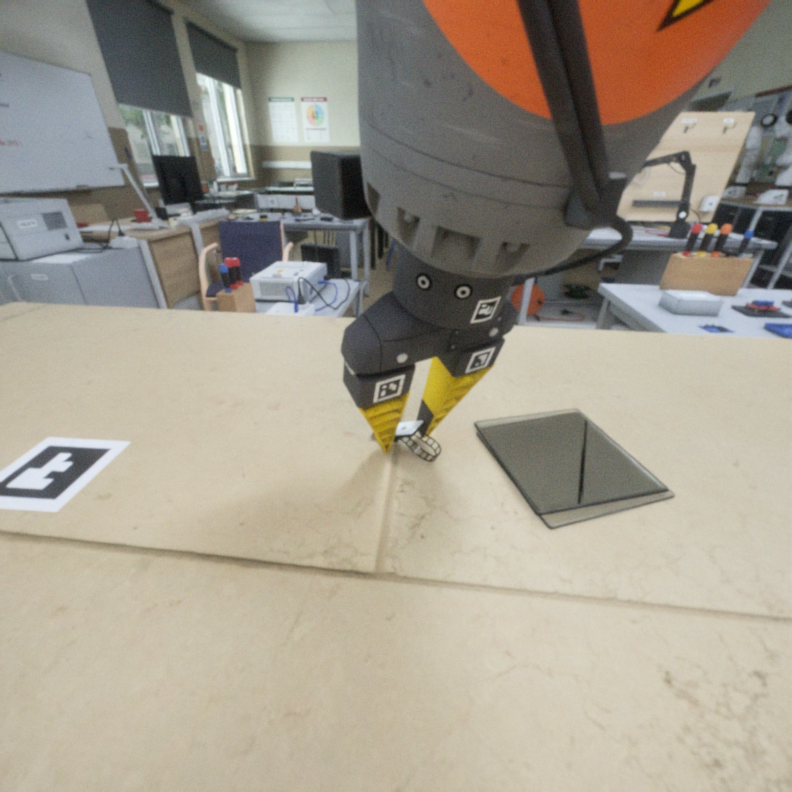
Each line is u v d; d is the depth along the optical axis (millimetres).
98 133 3860
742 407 357
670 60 84
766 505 253
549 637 180
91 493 256
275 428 322
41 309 577
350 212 207
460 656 173
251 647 175
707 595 199
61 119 3473
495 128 95
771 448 305
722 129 2210
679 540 228
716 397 372
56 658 171
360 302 1899
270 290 1532
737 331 953
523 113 91
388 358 188
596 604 194
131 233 2329
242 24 5756
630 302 1153
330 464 283
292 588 200
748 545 226
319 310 1478
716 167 2305
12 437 308
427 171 110
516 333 511
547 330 522
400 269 173
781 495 261
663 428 327
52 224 1967
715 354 459
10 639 177
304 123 7132
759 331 955
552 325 2563
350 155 193
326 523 237
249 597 196
